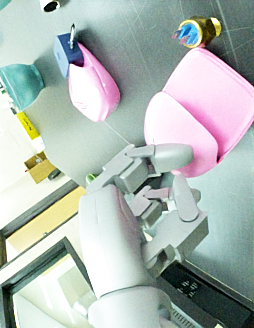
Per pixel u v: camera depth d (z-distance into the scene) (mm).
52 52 429
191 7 149
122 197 154
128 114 335
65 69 324
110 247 123
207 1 135
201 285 636
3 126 4498
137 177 173
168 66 212
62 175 3768
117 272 115
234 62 152
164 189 213
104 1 218
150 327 86
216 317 492
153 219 207
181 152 167
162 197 206
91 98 297
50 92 619
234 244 301
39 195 3394
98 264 120
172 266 758
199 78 178
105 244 124
